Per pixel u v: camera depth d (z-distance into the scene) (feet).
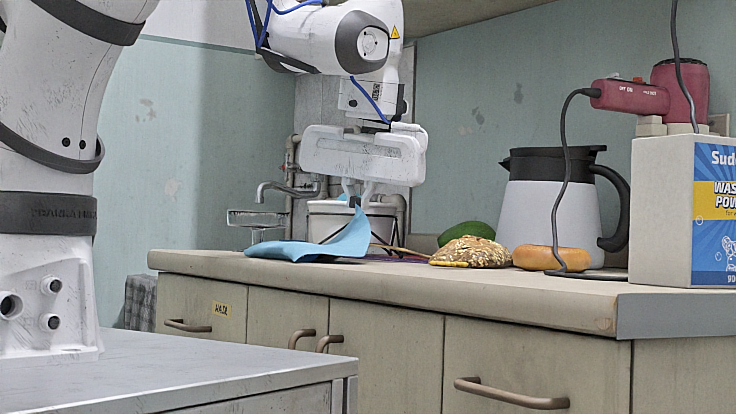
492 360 3.140
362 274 3.734
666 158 3.104
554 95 5.699
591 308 2.686
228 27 8.157
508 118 6.046
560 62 5.669
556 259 3.919
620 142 5.239
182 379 2.370
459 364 3.287
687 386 2.834
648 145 3.178
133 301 7.111
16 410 1.916
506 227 4.749
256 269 4.535
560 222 4.610
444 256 4.335
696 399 2.855
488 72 6.237
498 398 2.917
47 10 2.563
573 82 5.569
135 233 7.709
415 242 6.760
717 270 3.064
